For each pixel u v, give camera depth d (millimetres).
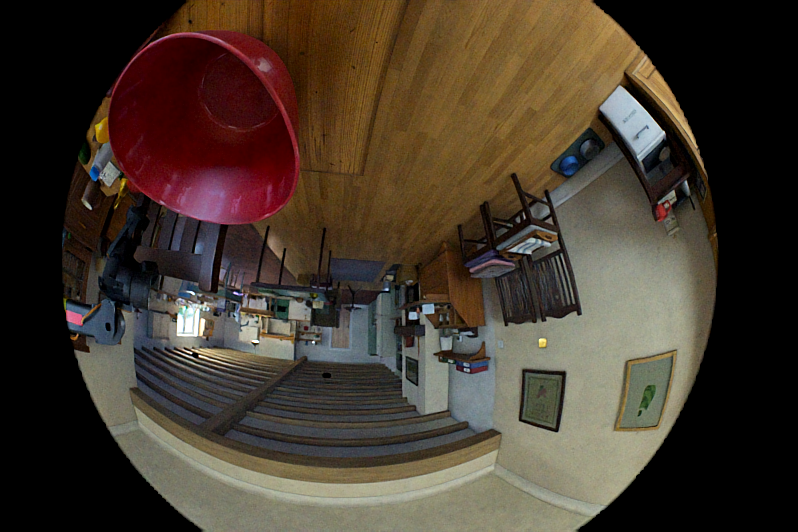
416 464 1219
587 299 1006
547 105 657
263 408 2292
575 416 764
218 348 5786
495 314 2100
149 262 189
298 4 67
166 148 132
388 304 5616
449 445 1460
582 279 1075
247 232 2135
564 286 1248
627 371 483
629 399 362
